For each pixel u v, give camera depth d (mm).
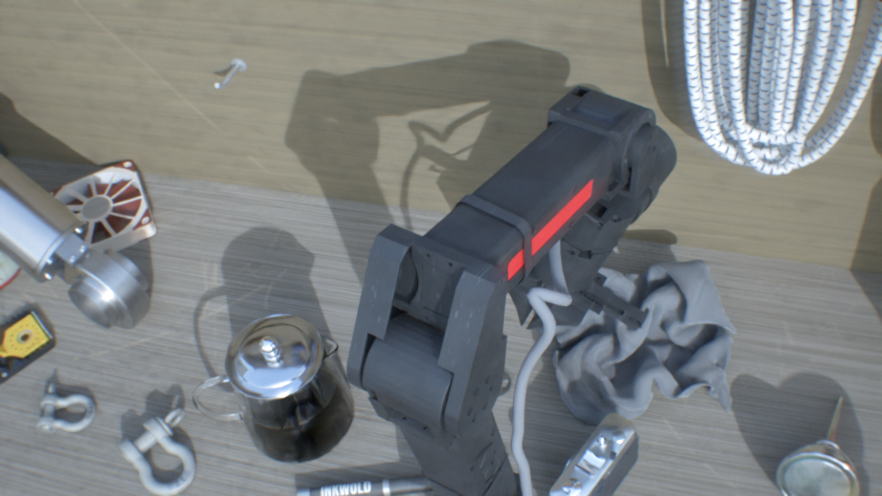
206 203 1337
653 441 1061
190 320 1227
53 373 1205
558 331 1131
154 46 1185
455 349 662
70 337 1234
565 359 1091
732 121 936
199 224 1316
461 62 1077
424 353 684
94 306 1222
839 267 1156
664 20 964
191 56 1181
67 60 1246
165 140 1317
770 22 846
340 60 1122
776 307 1138
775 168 955
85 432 1150
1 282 1284
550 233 744
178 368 1188
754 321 1131
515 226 699
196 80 1211
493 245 682
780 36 838
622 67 1023
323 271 1246
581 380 1079
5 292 1289
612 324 1127
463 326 656
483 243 683
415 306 701
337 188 1297
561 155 769
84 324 1243
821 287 1146
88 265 1163
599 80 1044
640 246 1211
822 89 868
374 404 723
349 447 1100
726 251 1189
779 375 1087
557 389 1112
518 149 1154
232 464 1105
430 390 676
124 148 1354
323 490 1056
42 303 1271
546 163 760
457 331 659
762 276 1165
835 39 839
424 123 1163
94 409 1158
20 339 1231
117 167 1362
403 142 1197
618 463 995
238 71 1180
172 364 1192
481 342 658
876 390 1061
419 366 681
